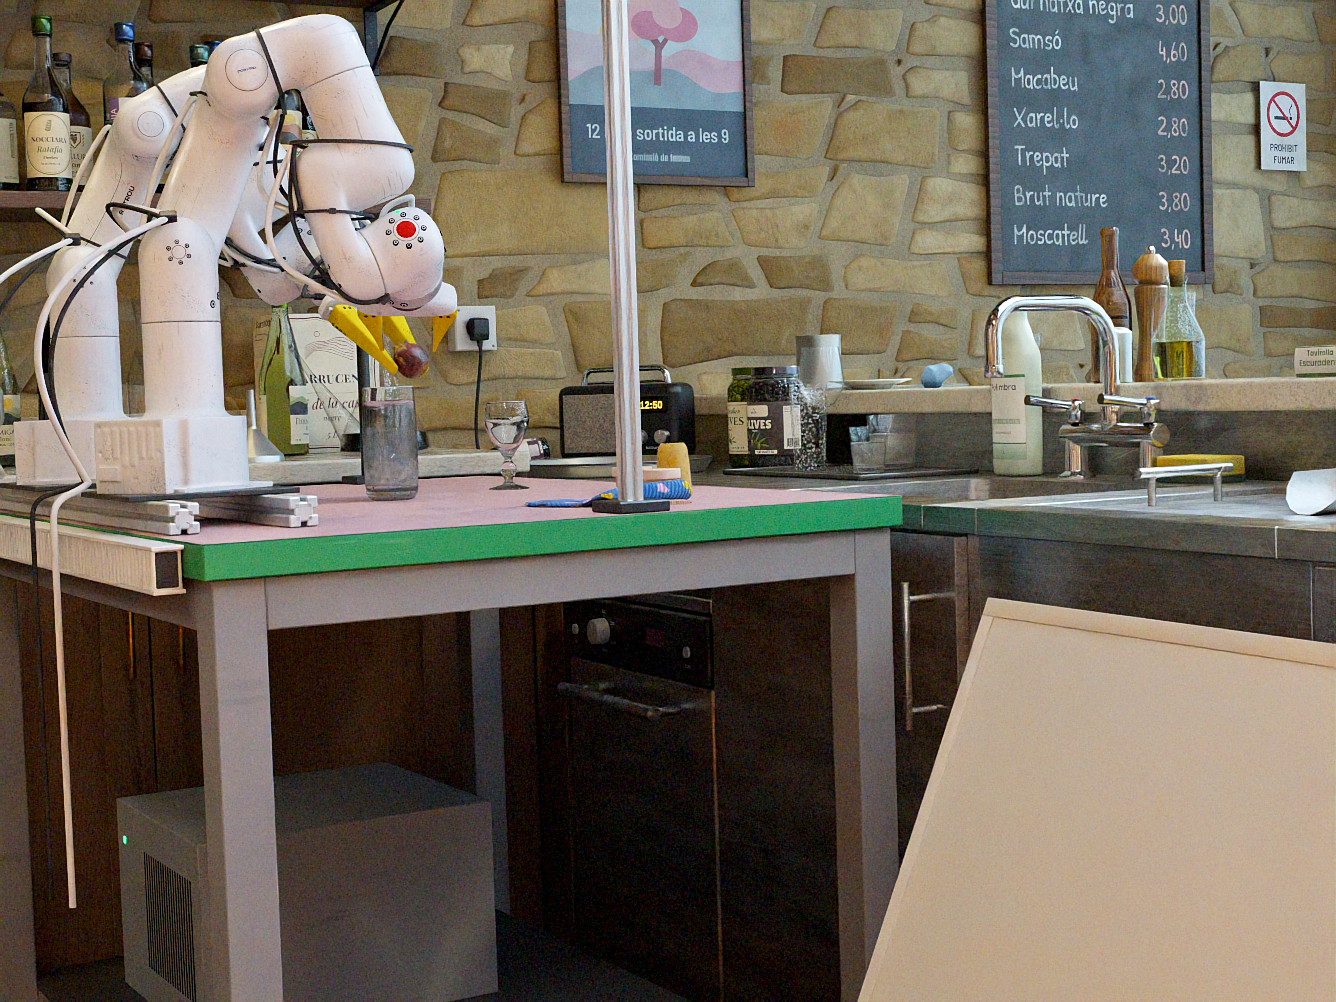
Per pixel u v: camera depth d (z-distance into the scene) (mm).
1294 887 1193
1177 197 4551
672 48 3897
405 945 2456
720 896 2713
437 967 2480
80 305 2307
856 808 2140
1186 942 1253
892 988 1497
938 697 2222
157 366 1991
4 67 3311
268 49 2002
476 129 3726
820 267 4103
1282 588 1777
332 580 1802
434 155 3684
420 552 1837
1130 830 1334
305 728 3016
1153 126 4508
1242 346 4689
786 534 2057
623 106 1973
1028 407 2789
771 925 2579
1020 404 2790
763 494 2242
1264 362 4727
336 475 3000
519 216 3766
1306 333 4801
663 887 2854
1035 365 2790
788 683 2507
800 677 2481
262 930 1778
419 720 3106
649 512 1977
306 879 2384
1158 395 2620
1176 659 1355
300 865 2380
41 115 3143
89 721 2858
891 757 2151
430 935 2474
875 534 2130
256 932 1775
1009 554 2123
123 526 1982
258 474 2941
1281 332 4760
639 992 2506
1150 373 2860
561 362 3826
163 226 1987
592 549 1934
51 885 1993
